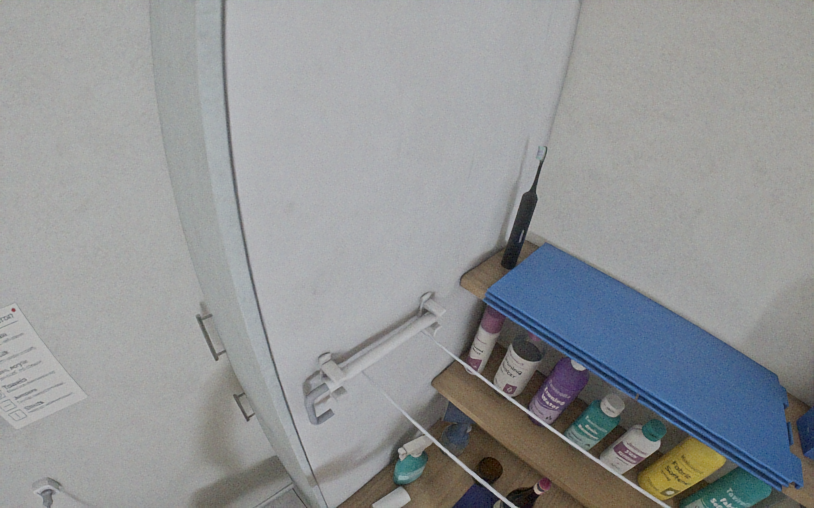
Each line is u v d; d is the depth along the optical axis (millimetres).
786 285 327
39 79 253
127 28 319
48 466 411
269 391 320
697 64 346
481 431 986
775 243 331
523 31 350
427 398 772
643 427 469
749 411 289
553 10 377
